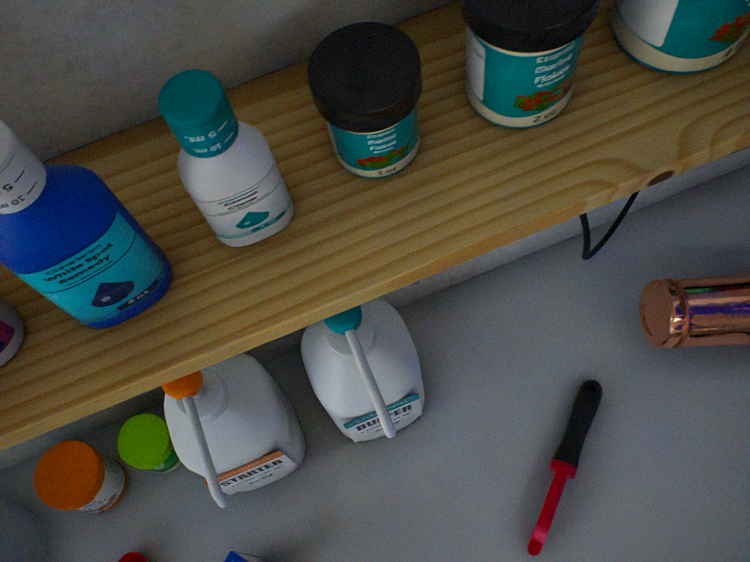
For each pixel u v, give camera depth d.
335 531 0.863
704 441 0.856
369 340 0.715
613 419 0.877
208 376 0.719
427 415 0.904
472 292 0.959
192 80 0.353
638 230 0.967
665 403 0.877
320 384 0.762
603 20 0.489
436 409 0.905
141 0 0.417
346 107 0.394
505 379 0.910
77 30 0.419
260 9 0.454
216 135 0.357
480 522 0.849
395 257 0.439
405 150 0.443
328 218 0.455
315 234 0.451
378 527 0.860
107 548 0.886
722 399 0.871
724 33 0.432
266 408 0.759
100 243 0.371
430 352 0.934
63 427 0.894
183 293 0.446
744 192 0.970
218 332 0.434
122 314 0.433
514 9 0.381
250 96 0.498
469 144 0.464
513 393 0.902
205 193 0.393
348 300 0.437
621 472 0.853
